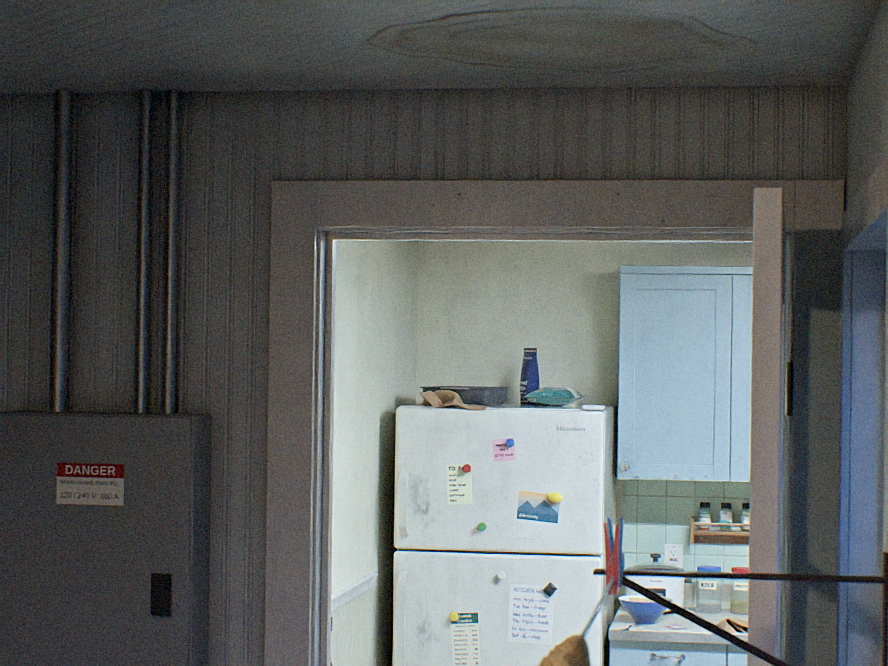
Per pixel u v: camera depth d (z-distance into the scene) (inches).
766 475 86.10
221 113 123.27
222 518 122.88
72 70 114.99
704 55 106.19
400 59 109.28
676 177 118.30
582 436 236.38
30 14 96.11
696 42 101.93
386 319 246.73
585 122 119.30
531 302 267.85
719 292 250.97
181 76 116.98
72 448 119.95
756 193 86.38
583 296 266.63
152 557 118.97
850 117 112.57
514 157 120.02
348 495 223.67
